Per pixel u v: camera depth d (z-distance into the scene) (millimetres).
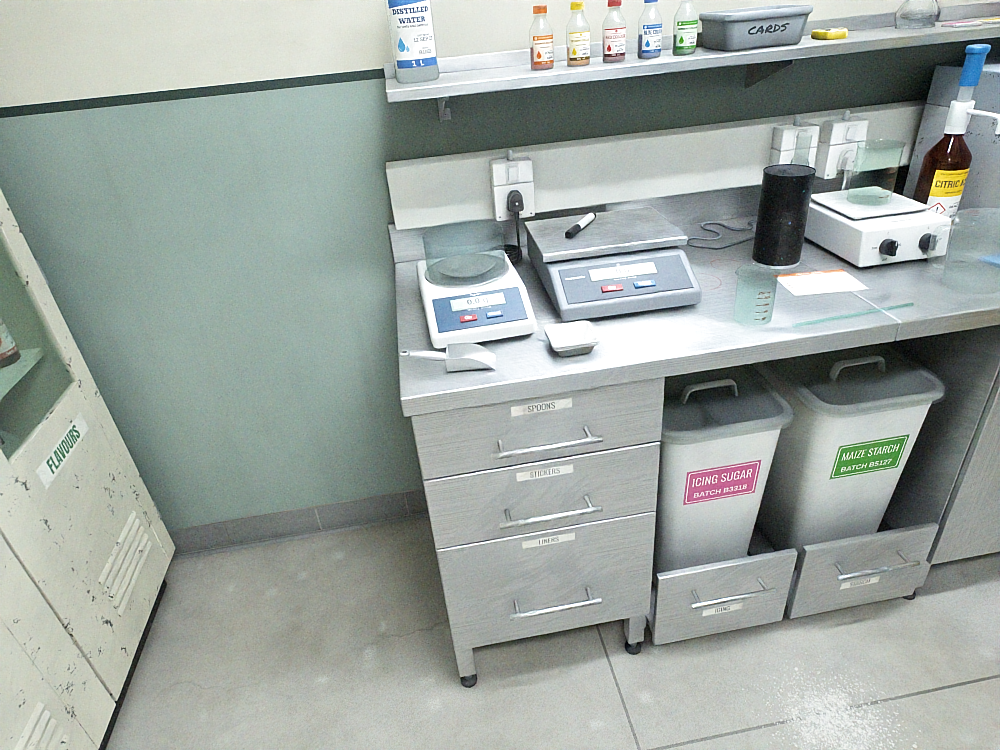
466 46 1391
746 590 1469
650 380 1120
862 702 1426
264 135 1416
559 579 1347
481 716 1468
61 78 1302
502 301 1194
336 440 1858
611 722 1432
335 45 1350
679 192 1545
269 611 1774
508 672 1558
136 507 1656
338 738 1451
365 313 1670
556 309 1231
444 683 1546
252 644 1685
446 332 1154
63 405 1406
